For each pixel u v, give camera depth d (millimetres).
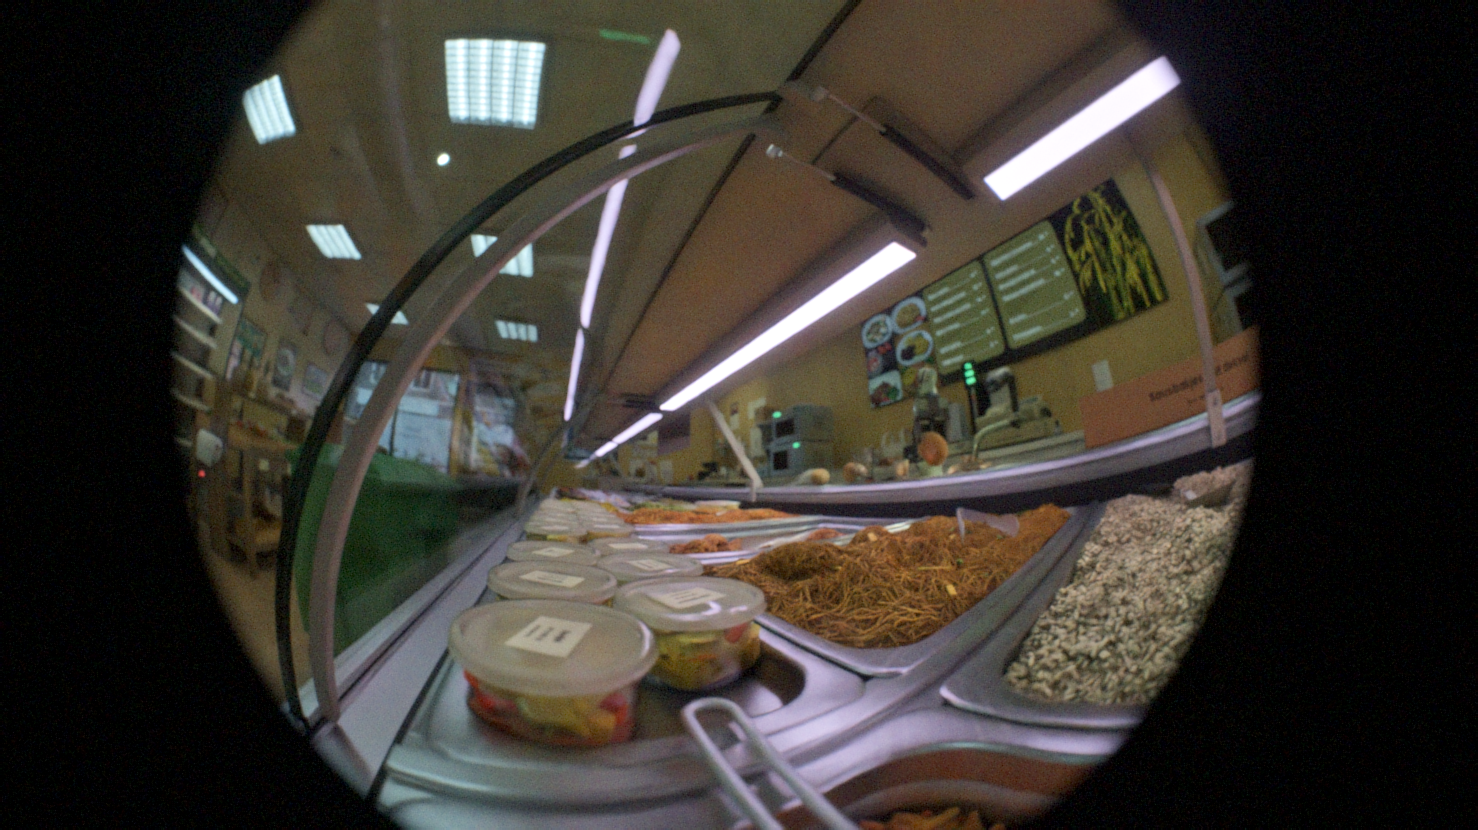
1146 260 939
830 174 350
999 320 2051
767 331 716
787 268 582
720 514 995
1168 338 838
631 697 94
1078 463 366
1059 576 144
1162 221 770
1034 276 1768
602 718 79
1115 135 176
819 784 52
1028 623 108
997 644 103
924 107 265
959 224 420
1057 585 134
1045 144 215
